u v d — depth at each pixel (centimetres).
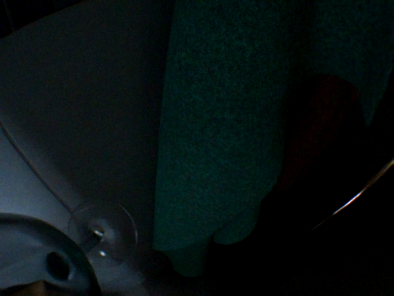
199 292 106.9
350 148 80.3
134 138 29.2
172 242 40.4
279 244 122.3
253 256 118.4
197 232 33.7
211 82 16.6
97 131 24.6
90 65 18.7
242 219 33.1
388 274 22.6
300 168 60.1
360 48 14.8
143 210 45.8
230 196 25.5
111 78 21.1
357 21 13.6
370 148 72.2
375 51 12.3
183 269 93.7
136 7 17.3
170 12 19.5
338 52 17.3
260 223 128.7
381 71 11.1
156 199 35.8
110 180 32.2
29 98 16.8
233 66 15.1
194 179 24.9
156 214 39.3
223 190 24.9
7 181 20.5
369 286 24.8
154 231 46.9
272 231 126.3
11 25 11.9
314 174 103.0
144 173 36.3
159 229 41.7
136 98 24.8
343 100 46.8
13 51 13.2
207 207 28.1
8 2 10.5
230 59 14.9
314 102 46.2
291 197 124.6
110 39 18.1
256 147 20.0
